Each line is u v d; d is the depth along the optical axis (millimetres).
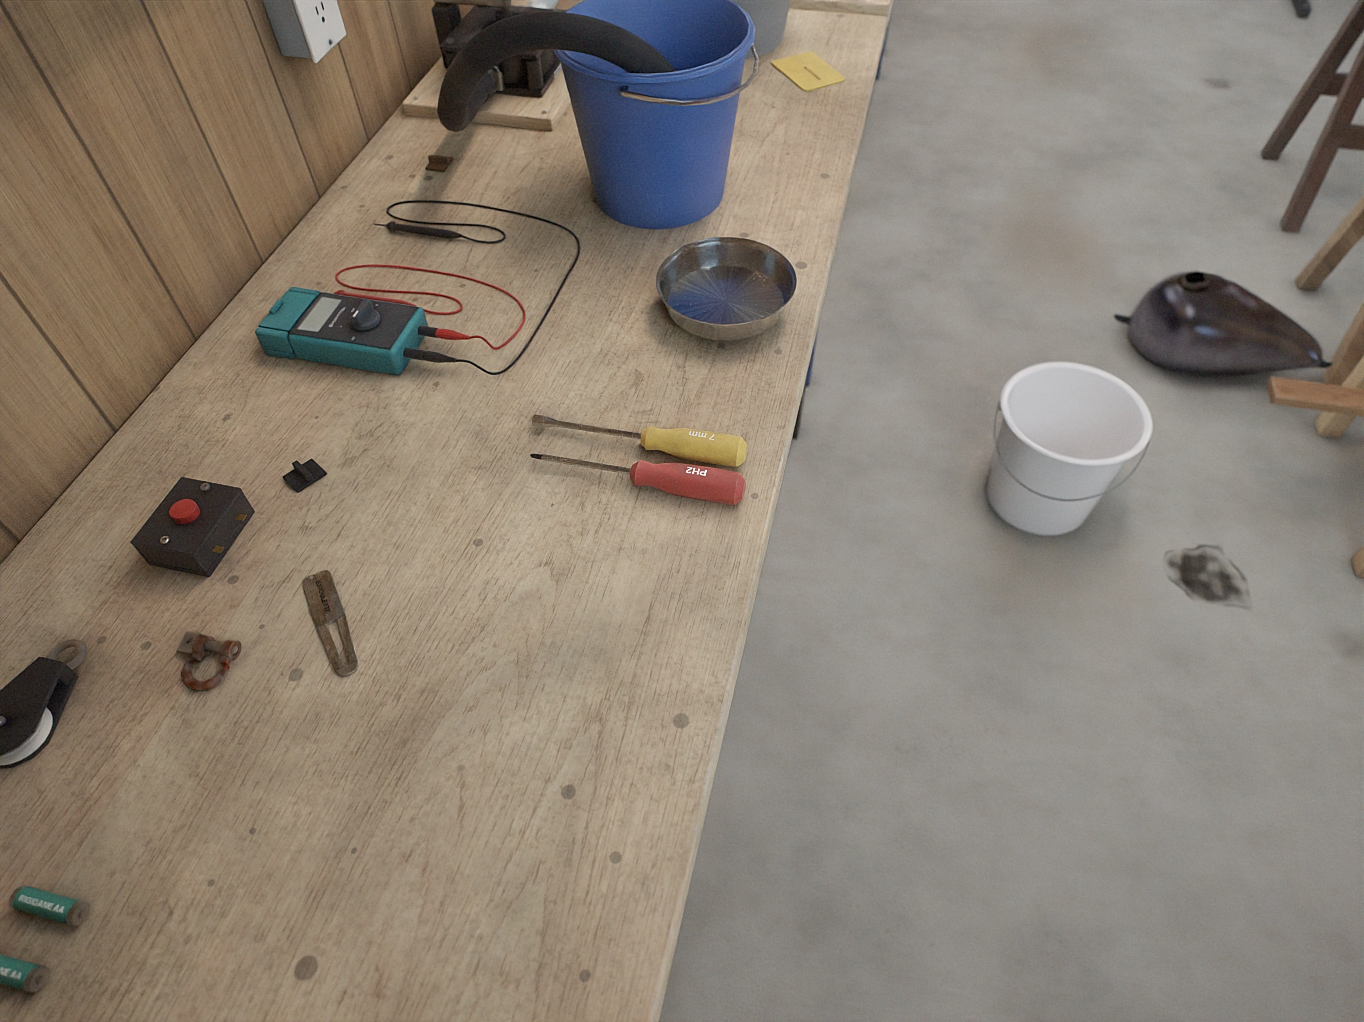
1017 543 1896
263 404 923
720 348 960
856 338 2313
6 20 732
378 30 1227
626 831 641
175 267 946
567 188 1159
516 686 715
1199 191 2681
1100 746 1614
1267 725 1632
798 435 2106
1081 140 2875
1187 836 1513
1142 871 1479
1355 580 1820
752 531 806
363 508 833
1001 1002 1366
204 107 949
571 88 1000
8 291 771
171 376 952
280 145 1073
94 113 823
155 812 659
